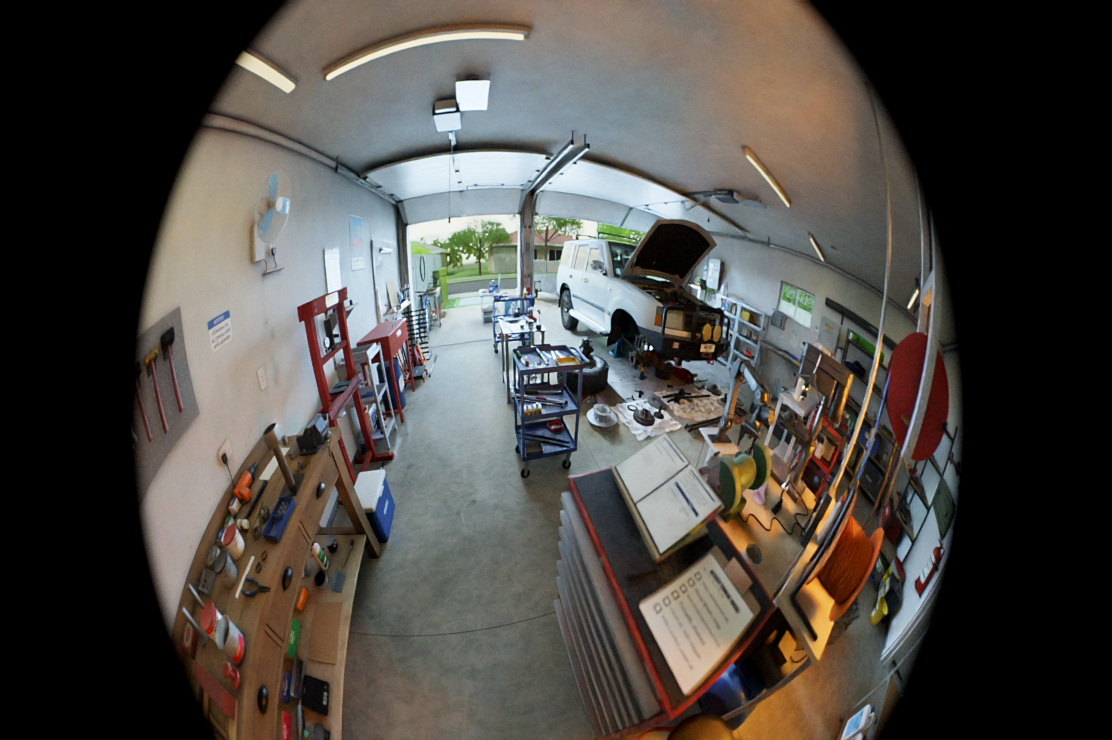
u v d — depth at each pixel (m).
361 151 1.380
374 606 1.201
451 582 1.466
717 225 3.671
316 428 0.907
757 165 1.194
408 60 0.611
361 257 2.364
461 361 4.517
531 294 5.008
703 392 3.842
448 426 2.881
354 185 1.834
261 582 0.357
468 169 2.570
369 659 0.926
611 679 0.486
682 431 2.934
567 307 6.164
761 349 4.158
